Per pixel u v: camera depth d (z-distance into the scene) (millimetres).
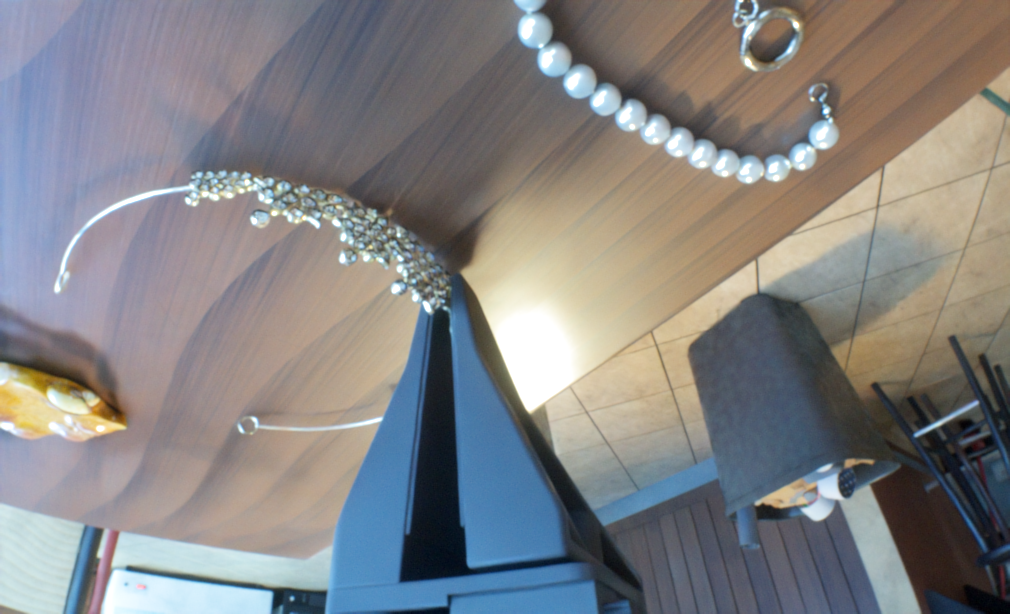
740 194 141
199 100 109
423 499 118
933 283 1433
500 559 99
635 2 101
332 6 97
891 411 1805
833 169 136
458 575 127
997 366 1895
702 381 1472
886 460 1096
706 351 1487
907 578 1493
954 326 1633
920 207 1189
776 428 1204
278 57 103
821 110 119
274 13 97
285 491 280
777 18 101
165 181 123
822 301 1454
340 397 207
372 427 229
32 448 229
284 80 107
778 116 123
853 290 1426
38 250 136
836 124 125
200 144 117
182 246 140
